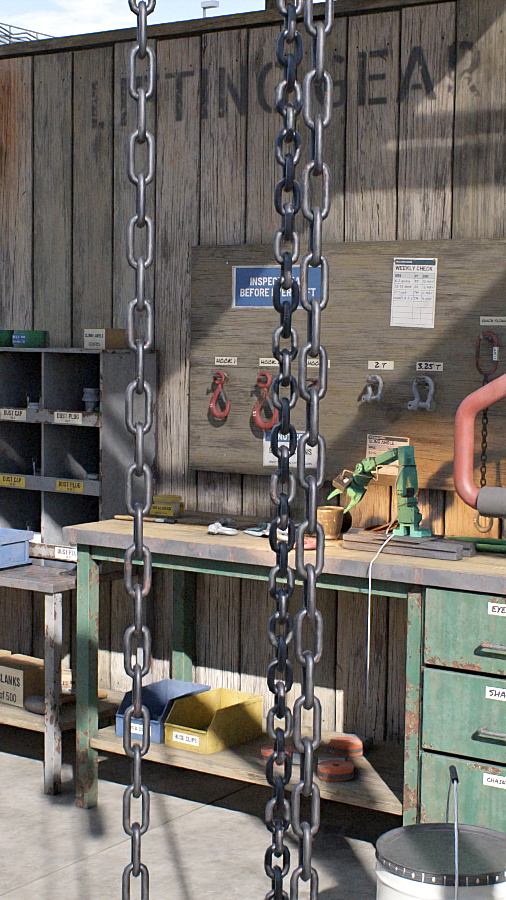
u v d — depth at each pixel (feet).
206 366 16.316
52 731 15.684
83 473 17.089
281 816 15.173
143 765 16.884
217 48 16.118
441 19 14.601
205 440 16.384
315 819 2.779
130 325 2.924
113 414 16.155
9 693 16.620
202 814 15.202
